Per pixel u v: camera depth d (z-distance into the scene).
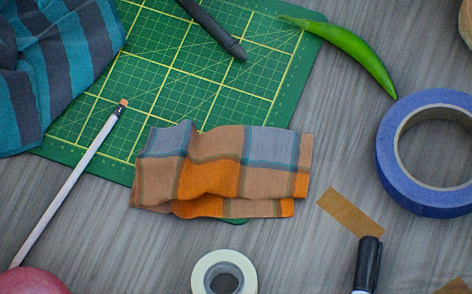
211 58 1.160
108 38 1.164
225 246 1.088
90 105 1.146
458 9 1.172
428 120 1.128
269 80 1.148
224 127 1.121
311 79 1.150
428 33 1.163
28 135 1.129
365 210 1.095
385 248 1.081
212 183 1.080
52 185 1.119
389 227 1.088
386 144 1.093
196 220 1.099
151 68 1.158
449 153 1.114
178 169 1.085
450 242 1.080
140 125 1.135
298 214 1.097
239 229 1.094
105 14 1.177
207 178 1.085
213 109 1.138
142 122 1.136
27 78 1.136
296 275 1.074
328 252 1.081
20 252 1.084
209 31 1.159
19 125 1.133
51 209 1.099
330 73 1.151
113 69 1.160
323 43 1.164
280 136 1.118
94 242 1.095
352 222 1.091
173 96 1.146
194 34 1.171
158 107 1.142
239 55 1.147
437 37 1.161
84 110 1.144
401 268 1.073
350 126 1.129
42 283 0.999
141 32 1.174
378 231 1.087
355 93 1.142
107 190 1.114
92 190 1.115
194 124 1.116
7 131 1.131
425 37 1.162
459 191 1.072
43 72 1.159
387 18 1.172
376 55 1.140
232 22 1.174
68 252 1.092
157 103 1.143
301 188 1.099
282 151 1.114
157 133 1.129
